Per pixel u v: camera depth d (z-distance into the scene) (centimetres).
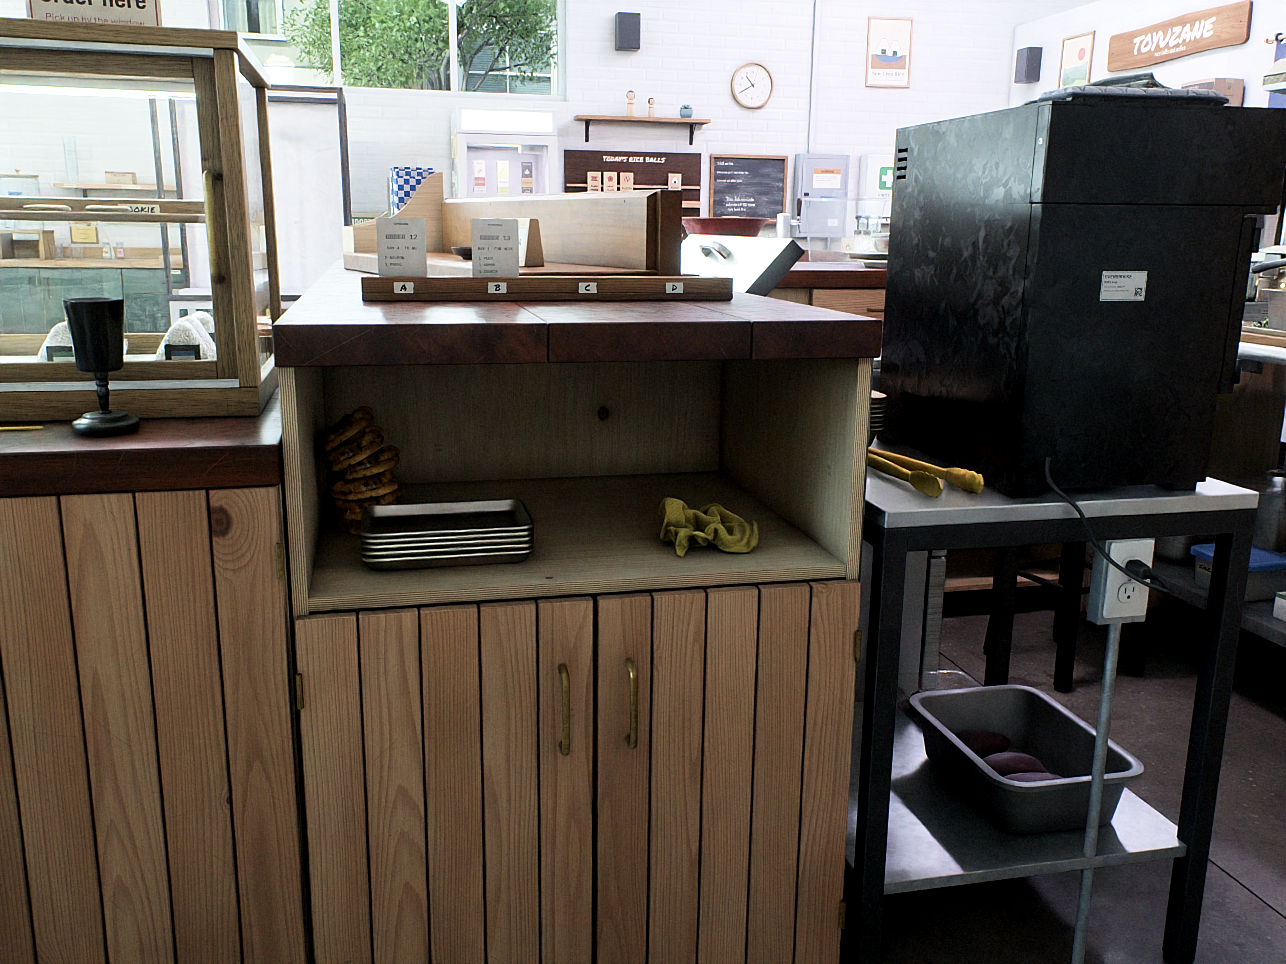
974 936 187.5
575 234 210.8
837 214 770.8
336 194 642.6
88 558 127.2
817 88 757.5
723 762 152.3
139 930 138.6
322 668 136.3
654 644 145.9
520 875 149.0
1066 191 147.6
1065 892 200.3
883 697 155.8
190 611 131.1
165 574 129.5
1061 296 151.0
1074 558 280.8
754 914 159.1
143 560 128.6
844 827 159.2
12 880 133.6
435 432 195.3
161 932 139.3
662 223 186.9
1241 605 166.4
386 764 141.1
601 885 152.2
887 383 194.2
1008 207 155.0
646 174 742.7
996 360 159.5
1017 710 207.4
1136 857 174.1
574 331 133.7
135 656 130.9
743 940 159.6
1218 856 212.7
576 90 721.6
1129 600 160.6
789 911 160.3
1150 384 157.3
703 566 150.4
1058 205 147.8
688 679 148.2
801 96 756.2
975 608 344.7
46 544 125.8
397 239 164.4
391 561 145.5
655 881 154.1
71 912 136.1
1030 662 305.3
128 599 129.2
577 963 154.2
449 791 143.9
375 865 143.9
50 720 130.3
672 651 146.7
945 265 172.7
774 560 153.5
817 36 744.9
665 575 146.4
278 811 139.2
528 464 200.4
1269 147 153.0
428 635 138.5
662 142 741.7
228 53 136.1
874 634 154.6
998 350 158.9
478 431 197.0
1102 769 168.1
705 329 137.4
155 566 129.1
